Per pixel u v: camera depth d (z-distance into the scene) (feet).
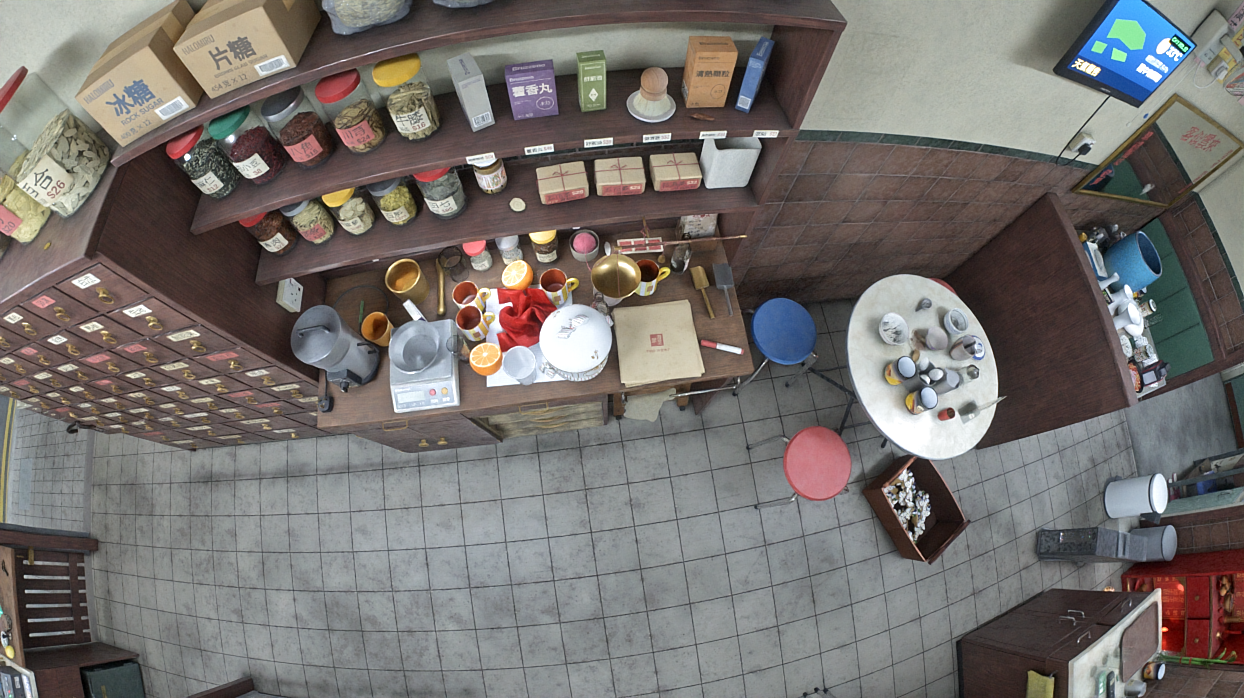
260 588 6.242
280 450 7.011
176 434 5.624
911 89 3.292
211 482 6.759
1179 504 5.883
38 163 1.296
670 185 3.695
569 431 7.240
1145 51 1.856
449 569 6.541
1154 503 5.340
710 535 6.772
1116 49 1.970
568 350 3.811
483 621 6.312
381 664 6.005
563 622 6.344
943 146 4.040
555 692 5.996
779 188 4.686
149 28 1.405
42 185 1.401
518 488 6.955
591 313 3.942
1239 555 3.372
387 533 6.673
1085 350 4.612
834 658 6.129
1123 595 4.274
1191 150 3.306
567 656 6.181
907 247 6.283
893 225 5.624
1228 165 3.389
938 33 2.664
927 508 6.708
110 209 1.830
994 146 3.987
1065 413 5.059
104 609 5.667
